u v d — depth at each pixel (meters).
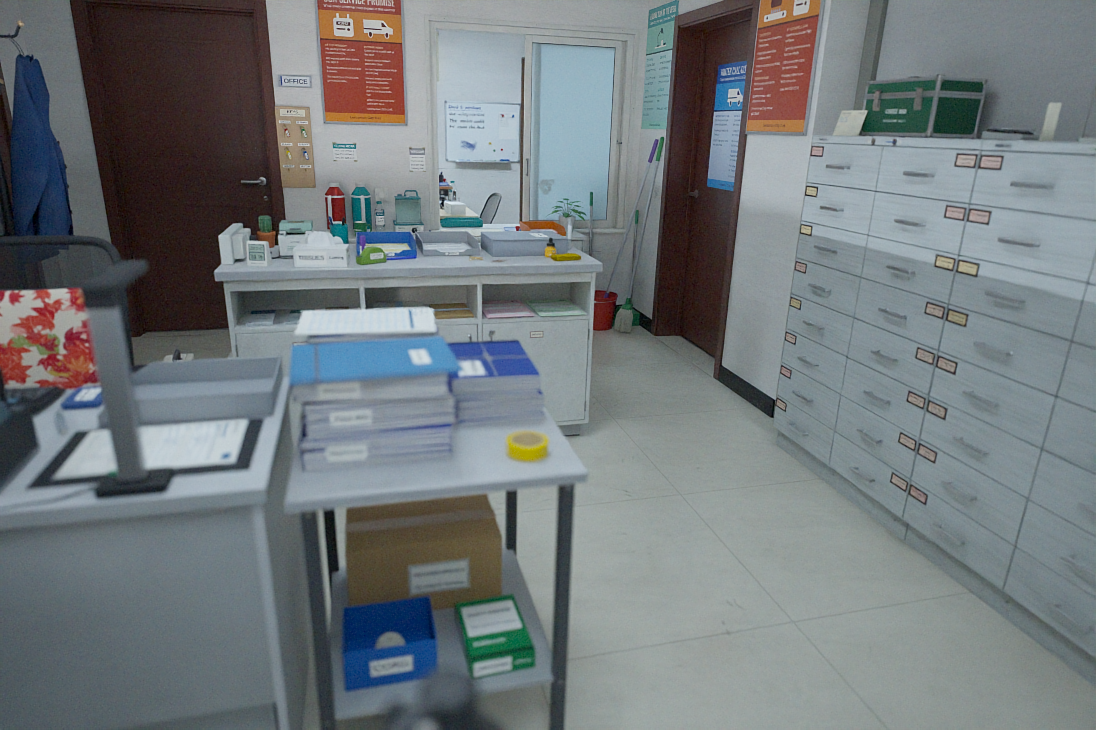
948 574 2.379
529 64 4.819
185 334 4.773
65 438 1.416
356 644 1.669
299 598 1.765
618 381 4.125
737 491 2.897
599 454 3.190
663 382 4.131
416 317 1.705
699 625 2.102
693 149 4.669
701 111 4.587
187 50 4.339
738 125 4.149
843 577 2.352
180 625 1.312
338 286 2.829
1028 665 1.981
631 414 3.651
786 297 3.481
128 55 4.266
